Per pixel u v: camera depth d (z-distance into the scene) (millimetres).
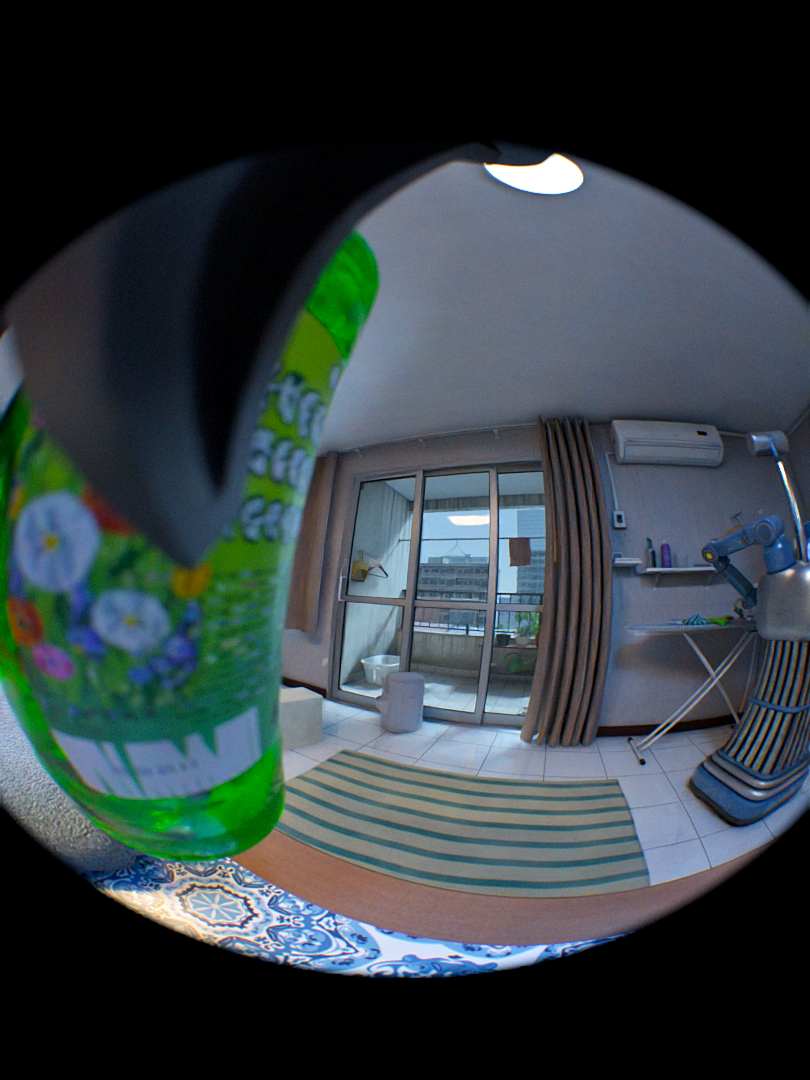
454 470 2166
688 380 989
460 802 810
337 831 586
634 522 1531
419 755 1256
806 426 589
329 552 2366
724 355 654
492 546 1936
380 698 1657
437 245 578
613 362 1095
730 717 911
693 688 1133
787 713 275
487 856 456
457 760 1200
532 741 1379
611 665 1415
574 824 550
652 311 639
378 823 659
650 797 568
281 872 66
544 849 444
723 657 1088
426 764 1157
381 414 1947
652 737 1118
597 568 1404
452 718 1766
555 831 534
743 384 761
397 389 1651
